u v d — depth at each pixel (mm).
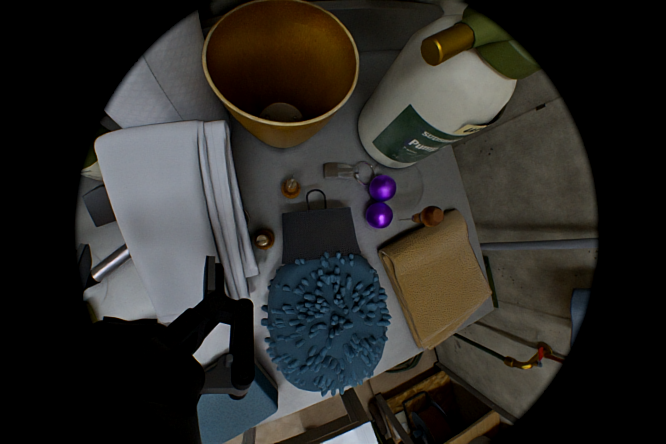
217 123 200
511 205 667
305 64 280
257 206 340
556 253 564
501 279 787
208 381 112
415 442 1263
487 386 1010
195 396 101
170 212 216
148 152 189
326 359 302
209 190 223
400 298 385
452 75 188
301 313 299
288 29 236
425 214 297
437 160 414
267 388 304
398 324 391
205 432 266
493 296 841
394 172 393
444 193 416
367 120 329
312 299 302
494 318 869
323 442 436
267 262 342
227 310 150
